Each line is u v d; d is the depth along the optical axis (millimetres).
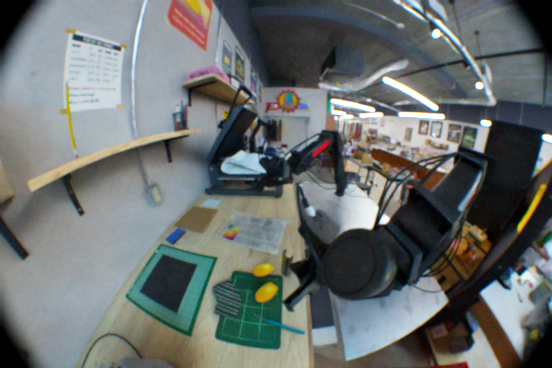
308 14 968
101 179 186
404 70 1776
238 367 109
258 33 1724
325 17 959
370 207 652
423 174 2287
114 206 240
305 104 3459
